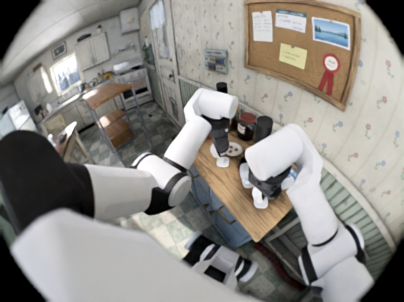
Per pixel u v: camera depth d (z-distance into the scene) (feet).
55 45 3.693
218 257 1.428
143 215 4.015
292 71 1.419
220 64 2.577
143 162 0.964
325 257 0.358
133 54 8.771
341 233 0.394
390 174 0.436
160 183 0.866
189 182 0.976
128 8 5.023
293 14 0.844
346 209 1.171
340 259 0.275
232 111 1.214
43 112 5.582
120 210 0.552
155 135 7.125
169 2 2.607
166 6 2.860
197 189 3.337
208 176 1.993
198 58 3.213
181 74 4.531
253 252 2.979
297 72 1.360
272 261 2.530
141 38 7.485
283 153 0.676
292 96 1.646
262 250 2.821
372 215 0.637
